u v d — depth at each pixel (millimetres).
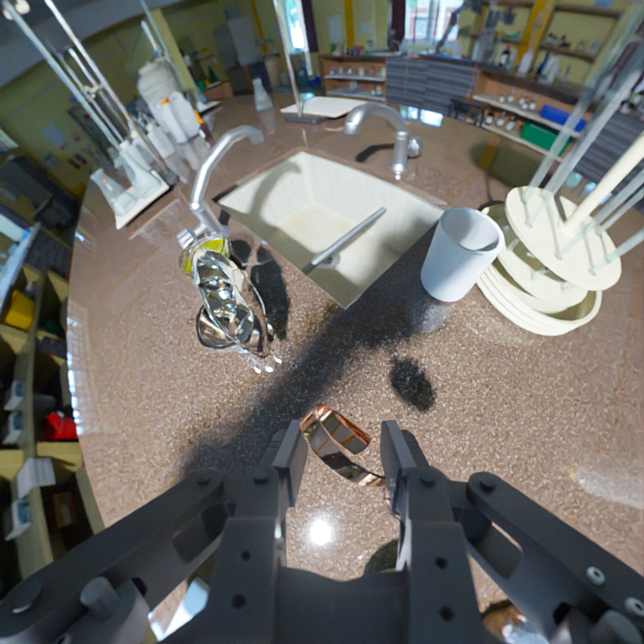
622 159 91
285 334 284
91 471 227
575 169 1201
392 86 1951
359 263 580
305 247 632
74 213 3594
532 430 182
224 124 805
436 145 450
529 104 1295
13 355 1076
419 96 1848
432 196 362
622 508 110
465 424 204
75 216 3508
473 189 359
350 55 1909
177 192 533
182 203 492
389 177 406
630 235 257
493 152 421
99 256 486
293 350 273
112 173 958
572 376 193
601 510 118
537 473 160
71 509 875
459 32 1896
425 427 211
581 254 160
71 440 1142
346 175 500
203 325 250
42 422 1248
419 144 375
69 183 4451
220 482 55
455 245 183
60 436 976
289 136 572
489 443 189
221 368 276
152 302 352
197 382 273
